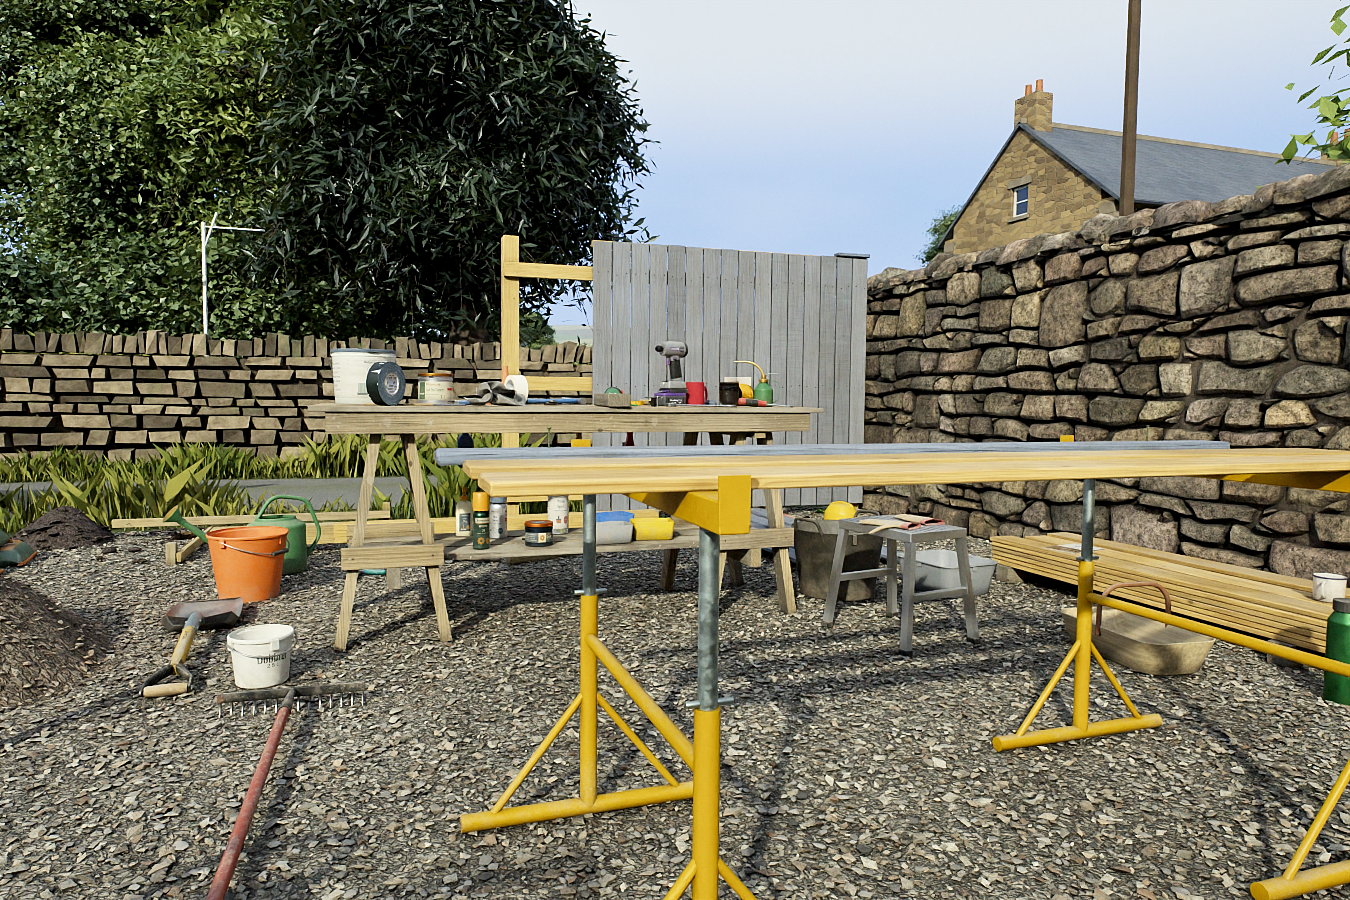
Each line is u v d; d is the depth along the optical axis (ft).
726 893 4.737
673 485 3.518
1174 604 10.101
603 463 4.187
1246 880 4.909
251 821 5.493
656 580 12.706
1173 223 12.530
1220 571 10.800
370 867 4.937
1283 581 10.075
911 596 9.108
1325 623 8.488
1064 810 5.684
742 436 10.446
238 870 4.926
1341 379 10.484
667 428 9.937
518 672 8.386
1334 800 4.806
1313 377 10.769
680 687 8.019
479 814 5.371
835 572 10.149
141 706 7.481
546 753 6.513
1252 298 11.487
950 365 17.511
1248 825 5.534
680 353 10.995
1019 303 15.631
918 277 18.399
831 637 9.792
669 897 3.527
